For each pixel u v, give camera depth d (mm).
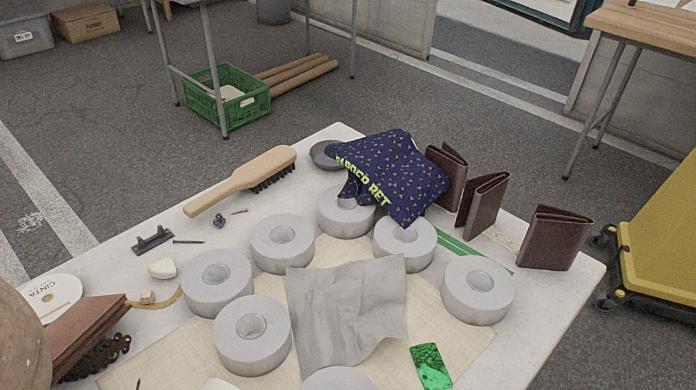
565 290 658
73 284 629
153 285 649
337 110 2503
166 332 591
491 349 583
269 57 3021
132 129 2313
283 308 579
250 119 2368
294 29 3419
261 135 2295
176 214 763
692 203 1257
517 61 3066
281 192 813
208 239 721
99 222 1791
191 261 635
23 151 2146
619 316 1504
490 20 3675
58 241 1708
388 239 676
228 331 551
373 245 696
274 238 695
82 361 527
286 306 626
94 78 2741
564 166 2150
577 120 2483
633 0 1660
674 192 1373
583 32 3527
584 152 2245
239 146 2216
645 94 2211
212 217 760
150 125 2346
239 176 785
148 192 1938
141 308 617
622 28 1533
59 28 3167
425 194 717
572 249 652
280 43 3207
